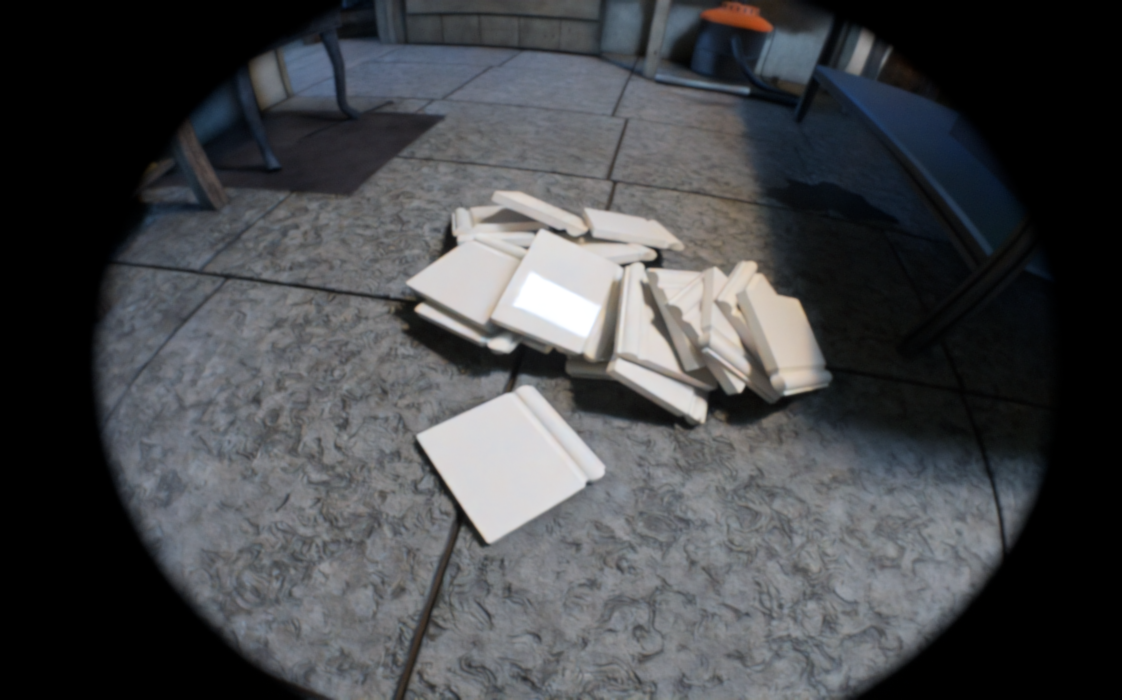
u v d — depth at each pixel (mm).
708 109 1328
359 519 412
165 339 544
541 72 1492
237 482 422
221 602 338
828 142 1242
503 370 551
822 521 445
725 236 803
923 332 577
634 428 509
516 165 936
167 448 436
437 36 1740
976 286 484
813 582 401
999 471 496
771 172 1024
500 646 349
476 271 559
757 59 1565
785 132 1252
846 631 367
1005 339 680
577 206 833
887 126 757
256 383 508
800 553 421
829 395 563
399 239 723
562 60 1649
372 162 908
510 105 1220
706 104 1365
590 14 1559
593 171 941
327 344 558
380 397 510
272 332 564
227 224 732
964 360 632
